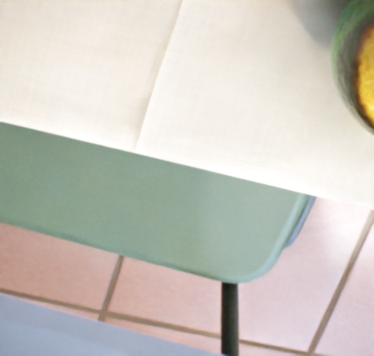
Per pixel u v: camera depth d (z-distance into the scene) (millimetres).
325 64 512
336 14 500
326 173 542
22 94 511
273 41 505
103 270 1473
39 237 1441
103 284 1484
